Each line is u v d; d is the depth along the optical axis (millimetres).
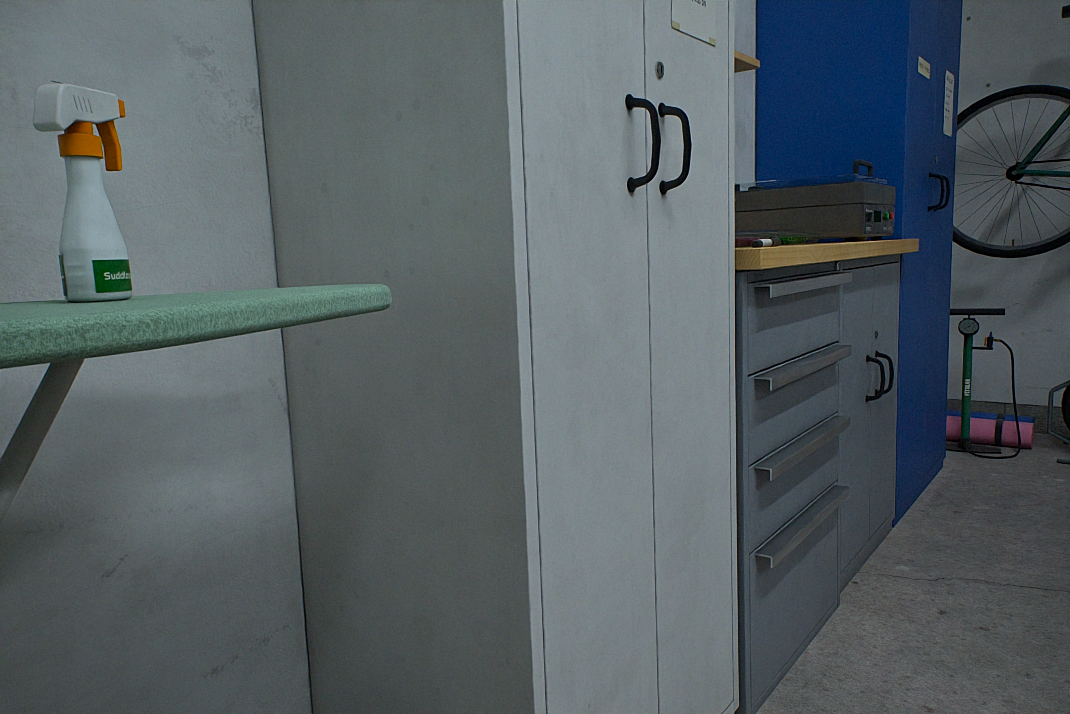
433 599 1037
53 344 502
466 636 1008
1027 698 1555
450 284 944
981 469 3049
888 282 2240
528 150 890
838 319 1843
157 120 1007
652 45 1103
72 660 959
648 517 1162
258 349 1137
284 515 1187
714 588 1368
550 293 937
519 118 874
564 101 941
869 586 2063
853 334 1985
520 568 936
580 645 1029
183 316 581
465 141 900
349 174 1027
